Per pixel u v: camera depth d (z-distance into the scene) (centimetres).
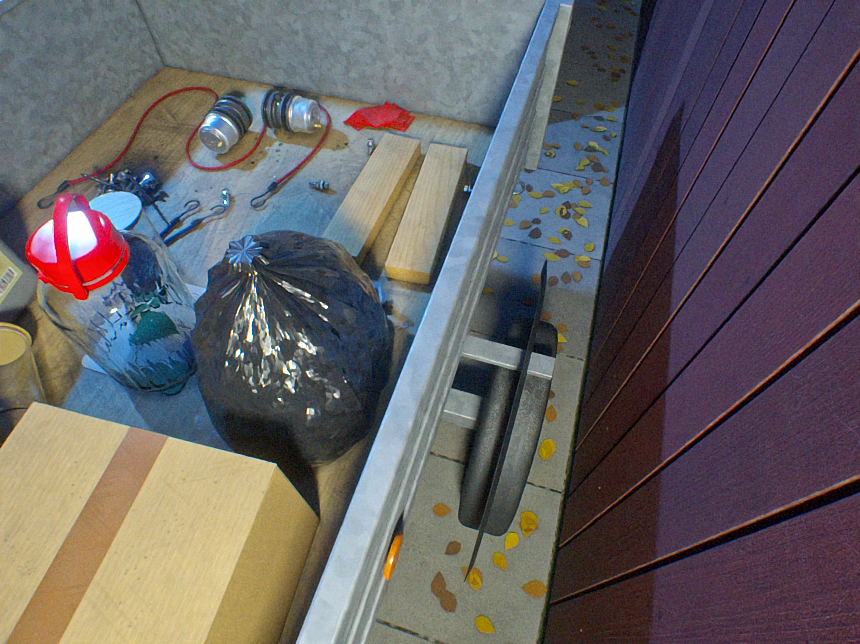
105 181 109.9
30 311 94.3
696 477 52.5
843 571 29.1
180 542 48.0
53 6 107.2
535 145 122.0
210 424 82.1
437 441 132.8
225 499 50.3
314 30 119.5
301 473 77.8
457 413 108.6
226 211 109.1
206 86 135.5
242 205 110.1
